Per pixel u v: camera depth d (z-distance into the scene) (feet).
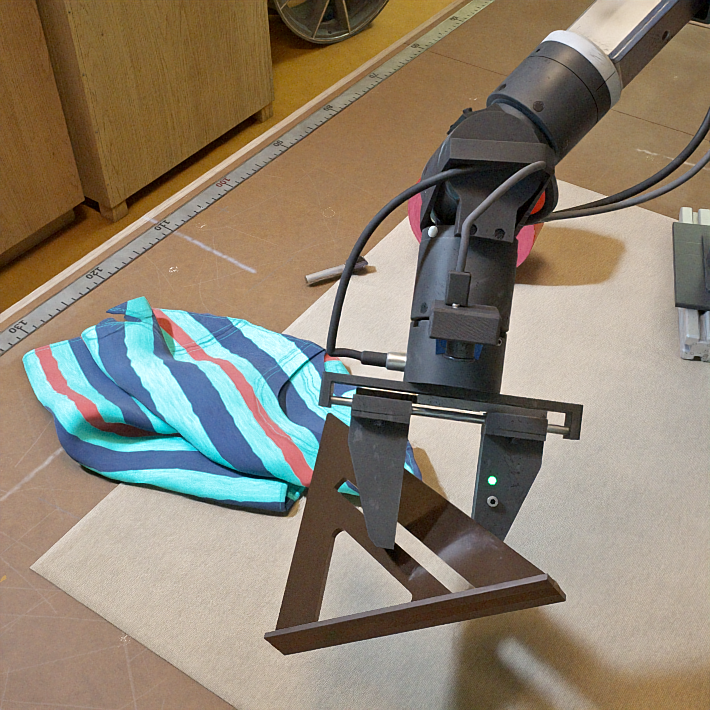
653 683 2.302
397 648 2.370
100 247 3.503
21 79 7.296
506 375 3.020
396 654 2.359
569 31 1.934
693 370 3.027
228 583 2.504
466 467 2.764
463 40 4.574
